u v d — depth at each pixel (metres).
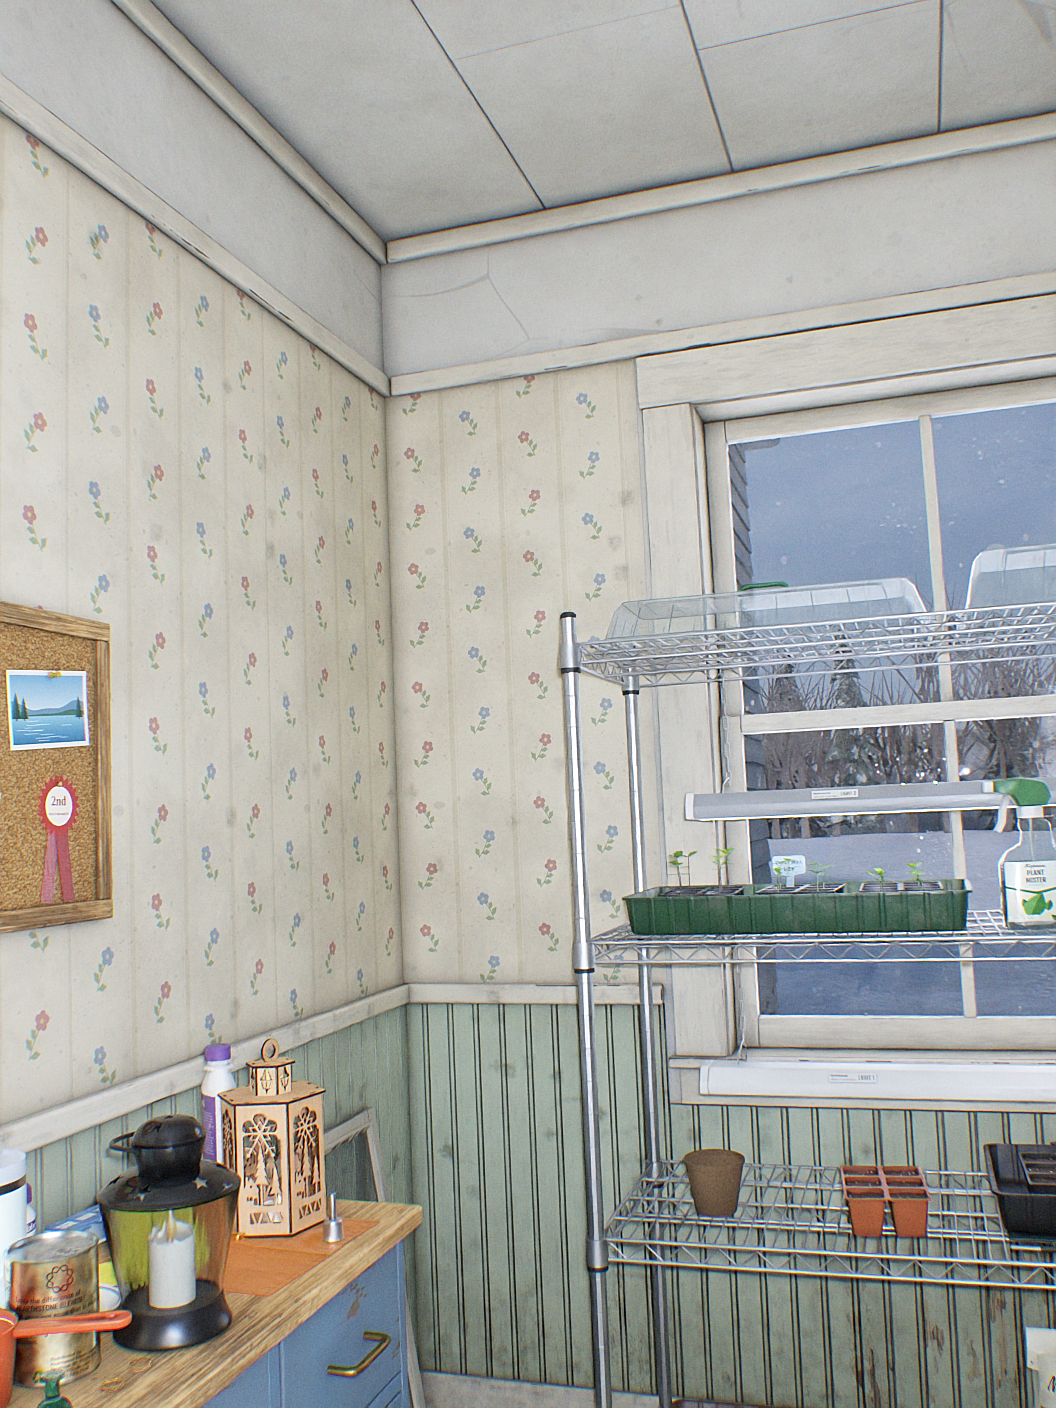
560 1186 2.409
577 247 2.566
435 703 2.583
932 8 1.959
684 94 2.181
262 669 2.090
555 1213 2.407
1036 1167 1.920
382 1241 1.391
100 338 1.717
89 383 1.687
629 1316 2.346
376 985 2.430
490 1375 2.422
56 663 1.570
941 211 2.338
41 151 1.618
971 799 1.914
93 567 1.669
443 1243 2.474
